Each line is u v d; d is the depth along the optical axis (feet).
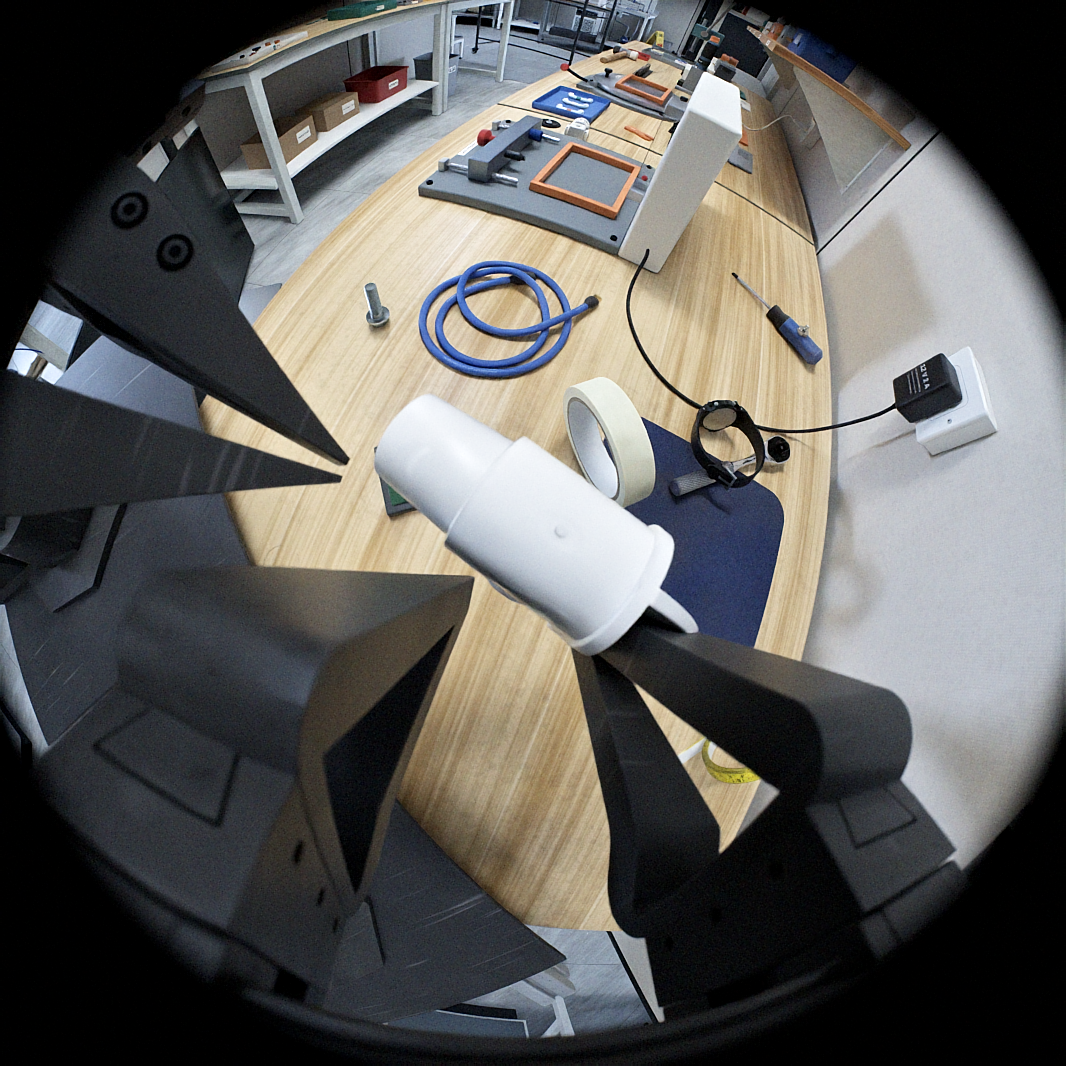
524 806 0.898
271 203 3.969
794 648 1.113
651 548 0.218
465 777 0.890
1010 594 0.467
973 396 0.600
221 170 3.311
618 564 0.207
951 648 0.603
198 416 0.783
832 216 1.531
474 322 1.096
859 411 1.222
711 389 1.225
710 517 1.120
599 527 0.210
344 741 0.166
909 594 0.805
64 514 0.541
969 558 0.622
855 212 1.296
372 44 3.450
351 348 1.040
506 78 6.200
